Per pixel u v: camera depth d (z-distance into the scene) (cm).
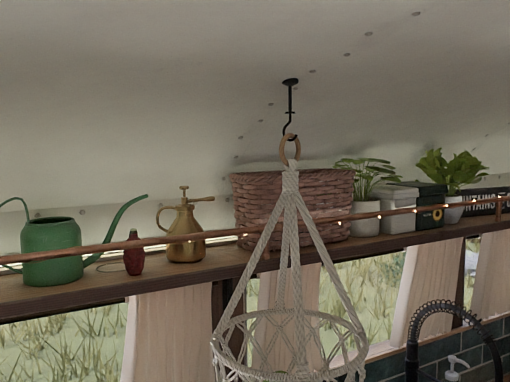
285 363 110.5
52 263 72.4
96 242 88.5
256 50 60.4
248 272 75.9
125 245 73.8
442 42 66.1
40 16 45.3
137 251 77.0
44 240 71.7
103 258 87.5
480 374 152.9
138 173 89.5
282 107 84.2
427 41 64.9
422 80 83.3
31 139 73.3
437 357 141.0
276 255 90.4
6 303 65.6
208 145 90.9
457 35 64.0
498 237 142.7
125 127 77.5
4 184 78.7
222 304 103.2
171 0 45.3
